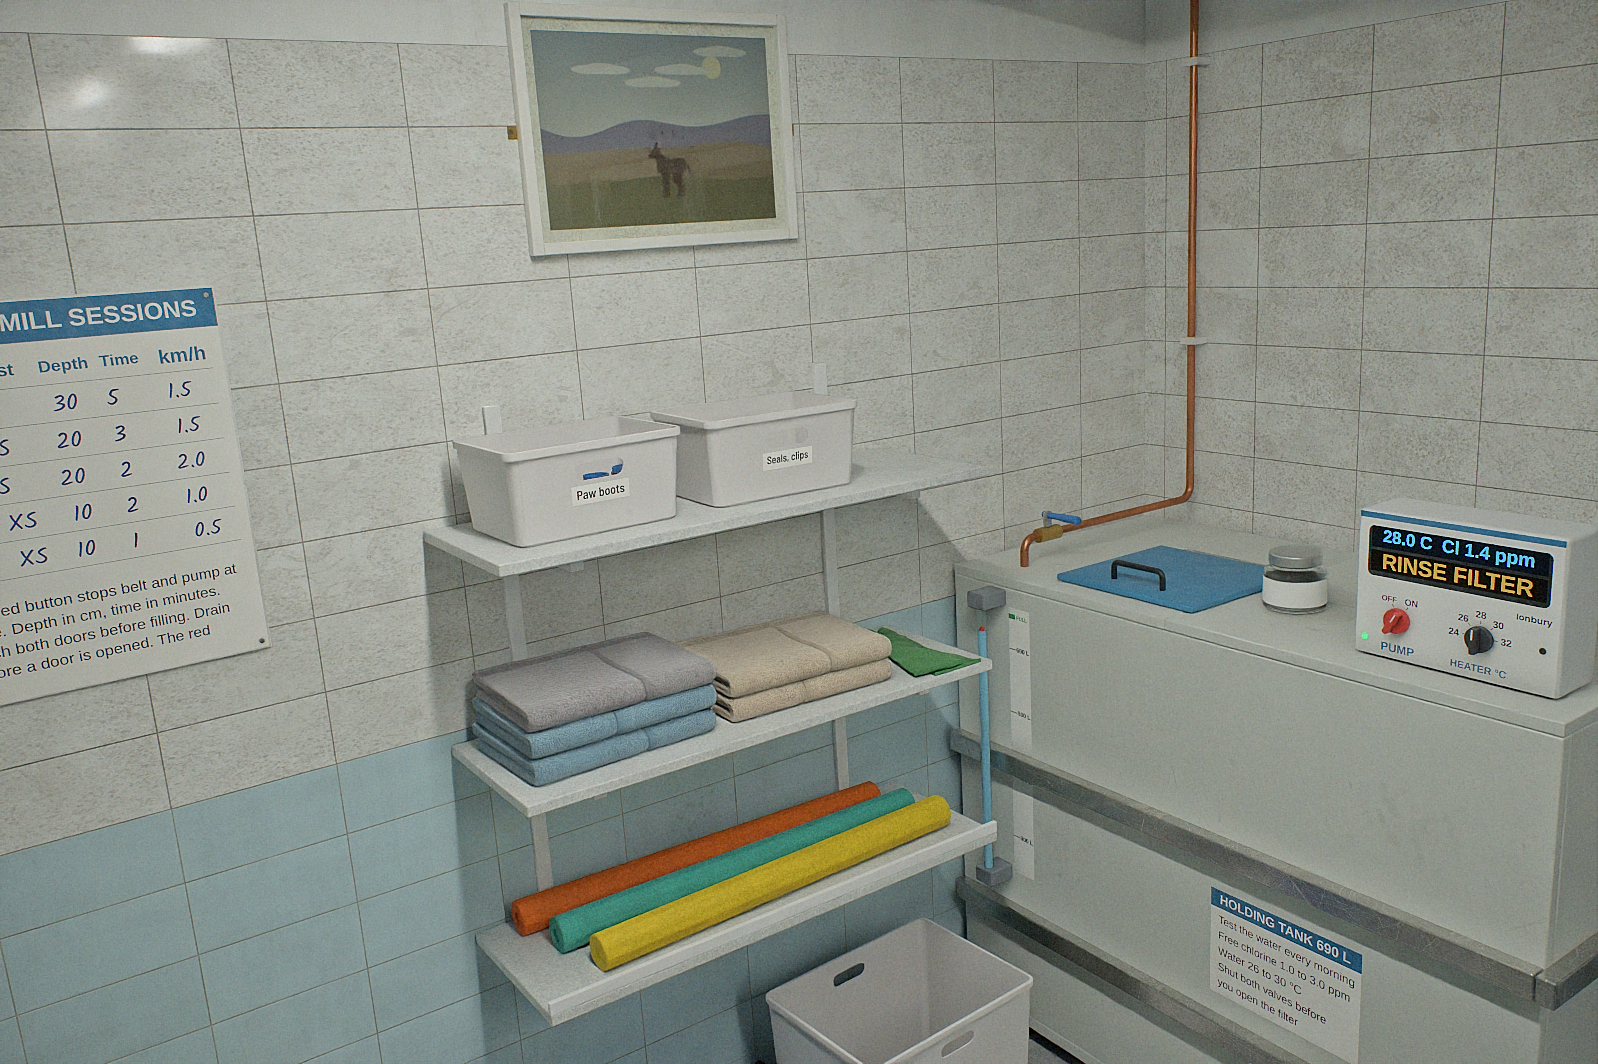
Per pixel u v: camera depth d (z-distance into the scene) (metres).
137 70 1.810
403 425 2.101
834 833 2.515
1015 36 2.712
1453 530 1.938
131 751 1.942
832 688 2.330
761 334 2.466
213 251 1.901
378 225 2.030
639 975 2.133
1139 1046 2.599
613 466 2.173
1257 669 2.196
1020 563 2.741
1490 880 1.919
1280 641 2.188
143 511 1.895
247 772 2.044
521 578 2.261
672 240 2.305
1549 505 2.384
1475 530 1.911
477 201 2.114
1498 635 1.911
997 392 2.839
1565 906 1.881
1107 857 2.577
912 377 2.695
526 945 2.261
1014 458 2.900
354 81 1.976
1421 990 2.047
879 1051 2.734
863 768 2.785
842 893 2.362
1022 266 2.824
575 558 1.949
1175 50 2.871
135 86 1.811
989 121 2.708
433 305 2.099
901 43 2.548
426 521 2.147
